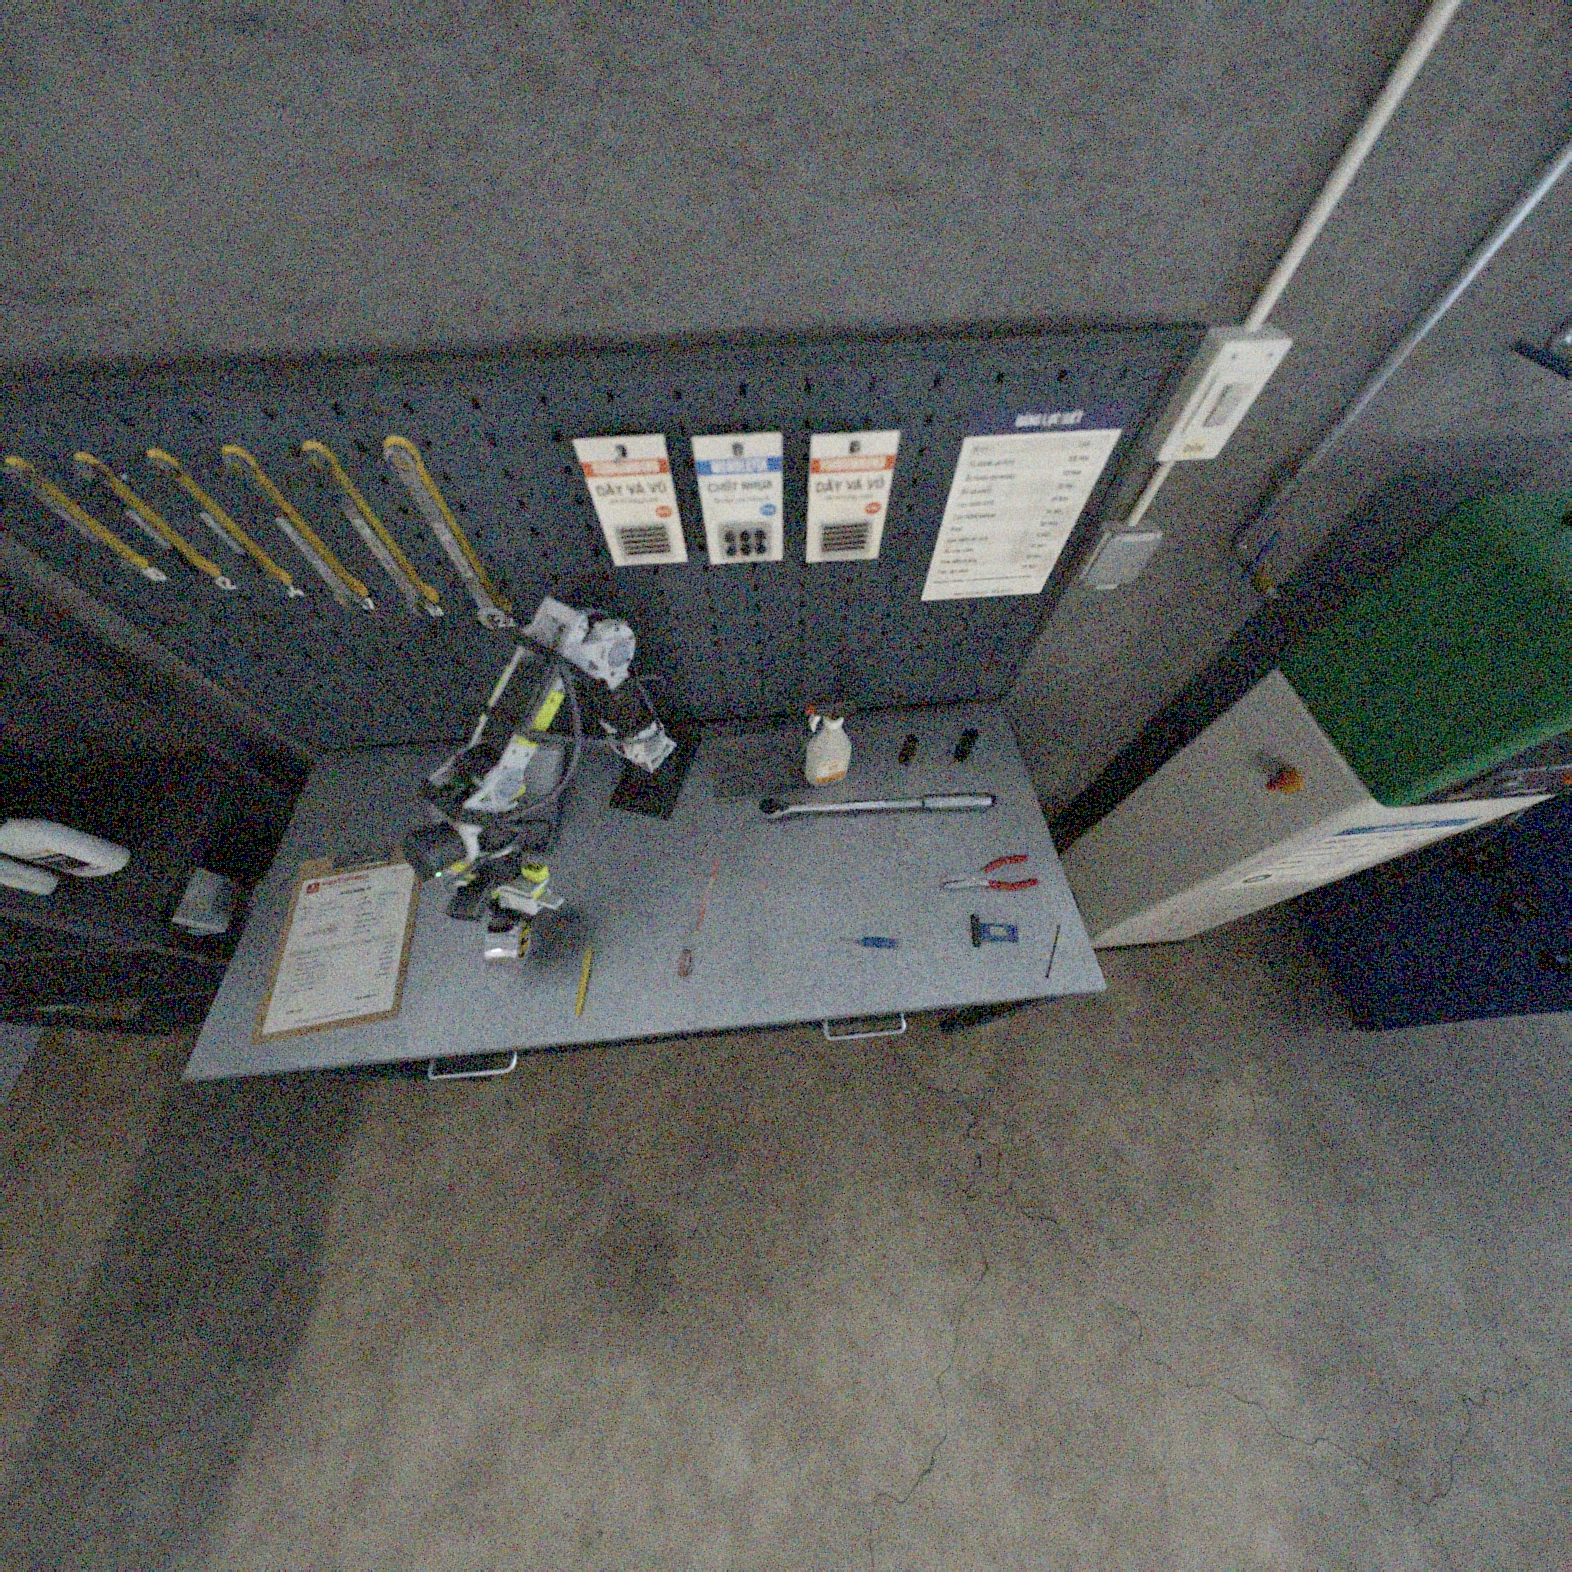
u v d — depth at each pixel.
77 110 0.452
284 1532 1.179
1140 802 1.406
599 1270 1.396
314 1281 1.388
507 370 0.581
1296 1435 1.246
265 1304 1.366
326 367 0.570
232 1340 1.333
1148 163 0.535
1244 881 1.212
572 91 0.466
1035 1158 1.513
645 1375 1.299
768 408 0.640
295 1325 1.346
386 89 0.457
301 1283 1.386
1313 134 0.528
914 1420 1.260
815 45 0.457
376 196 0.509
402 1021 0.872
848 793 1.082
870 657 1.030
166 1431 1.255
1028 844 1.025
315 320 0.582
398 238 0.534
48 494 0.640
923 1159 1.513
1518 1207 1.455
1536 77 0.509
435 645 0.908
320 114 0.465
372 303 0.574
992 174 0.532
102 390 0.565
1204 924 1.595
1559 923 1.228
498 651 0.933
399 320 0.588
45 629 0.830
